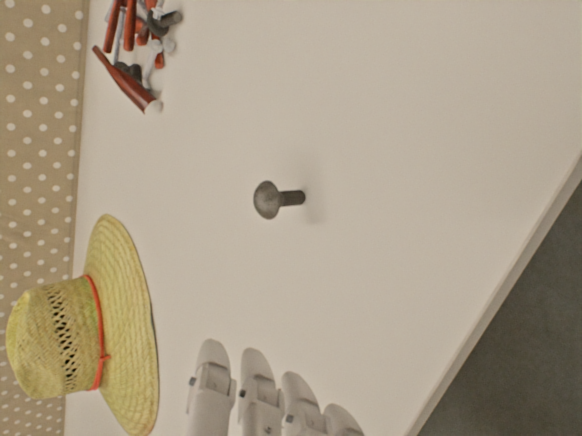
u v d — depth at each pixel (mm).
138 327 671
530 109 231
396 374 317
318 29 345
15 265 935
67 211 939
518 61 234
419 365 301
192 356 574
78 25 767
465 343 277
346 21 322
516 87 236
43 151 846
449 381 306
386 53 298
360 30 313
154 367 665
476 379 1076
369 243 325
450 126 267
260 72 406
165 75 558
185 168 539
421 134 283
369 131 315
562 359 921
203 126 496
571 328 902
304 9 354
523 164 237
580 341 892
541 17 223
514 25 233
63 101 819
